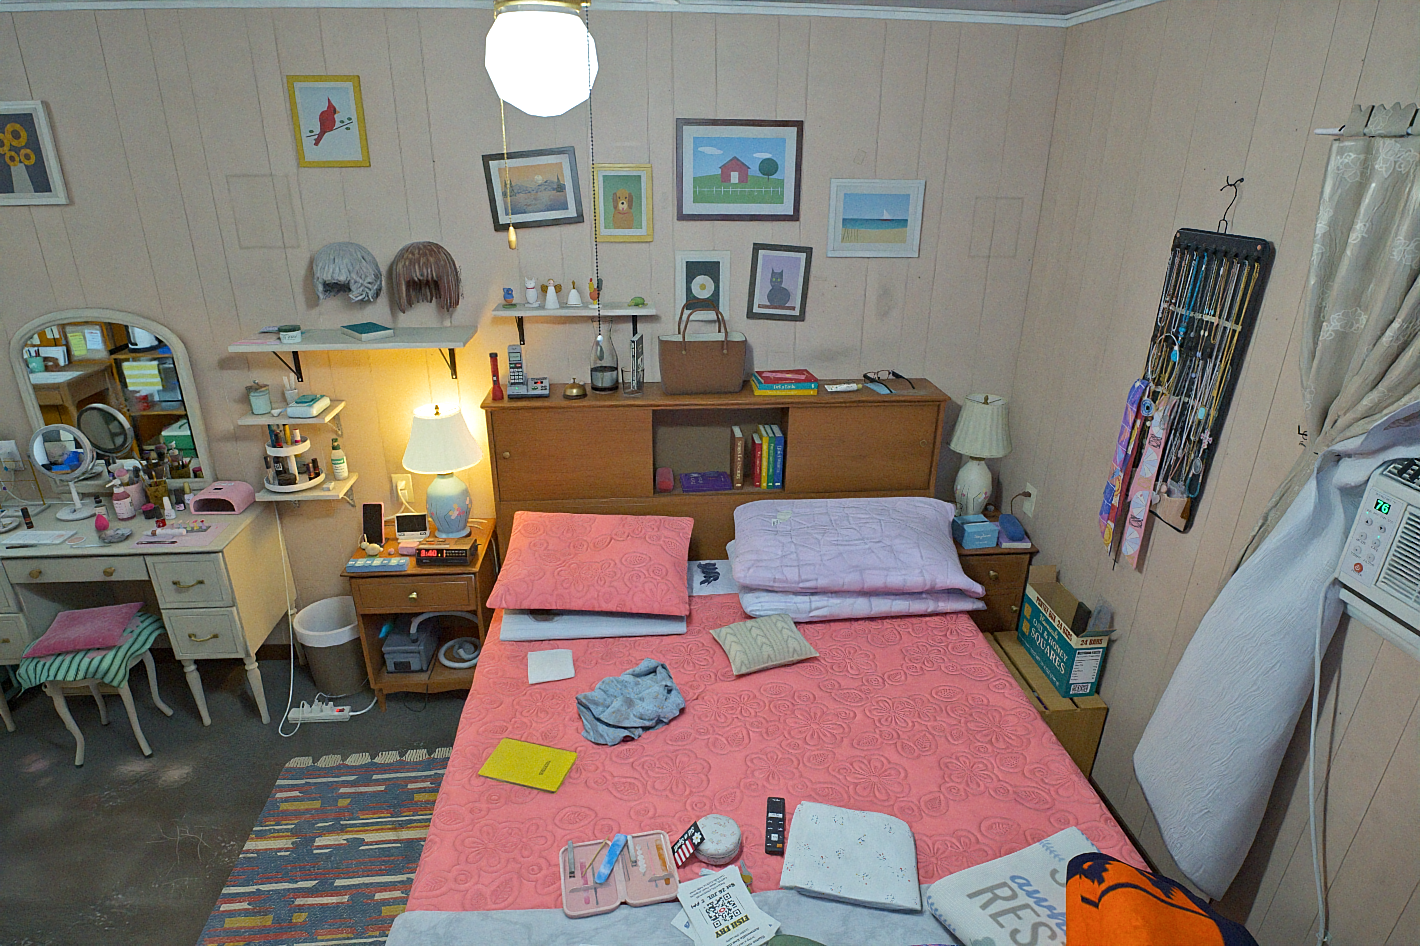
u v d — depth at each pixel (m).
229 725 2.781
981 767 1.864
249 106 2.389
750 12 2.413
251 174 2.464
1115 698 2.374
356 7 2.310
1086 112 2.437
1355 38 1.485
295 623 2.865
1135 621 2.269
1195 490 1.976
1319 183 1.590
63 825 2.335
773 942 1.301
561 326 2.748
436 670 2.888
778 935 1.312
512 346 2.607
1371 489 1.406
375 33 2.347
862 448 2.802
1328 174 1.427
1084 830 1.680
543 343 2.765
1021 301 2.869
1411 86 1.376
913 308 2.842
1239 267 1.793
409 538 2.801
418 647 2.831
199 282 2.574
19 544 2.456
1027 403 2.889
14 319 2.557
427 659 2.877
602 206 2.588
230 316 2.626
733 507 2.827
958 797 1.777
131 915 2.062
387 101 2.423
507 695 2.091
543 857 1.611
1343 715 1.566
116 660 2.439
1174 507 2.023
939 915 1.426
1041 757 1.885
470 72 2.414
